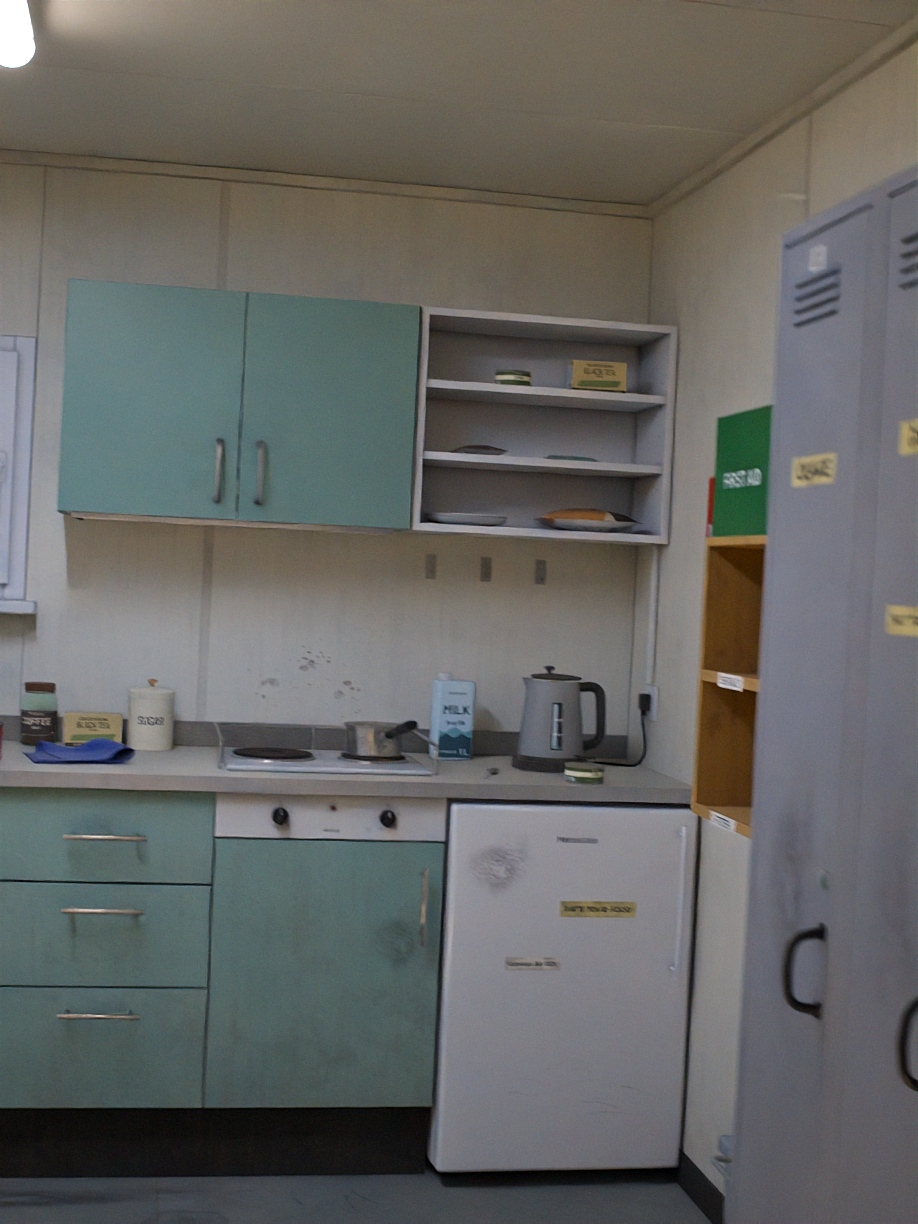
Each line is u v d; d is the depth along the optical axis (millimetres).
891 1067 1711
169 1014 3524
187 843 3521
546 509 4217
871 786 1793
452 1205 3522
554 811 3622
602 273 4247
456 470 4173
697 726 2798
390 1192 3580
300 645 4133
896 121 2854
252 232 4083
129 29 3023
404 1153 3695
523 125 3551
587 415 4230
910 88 2804
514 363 4192
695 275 3909
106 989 3499
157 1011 3519
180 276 4054
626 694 4289
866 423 1847
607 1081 3660
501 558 4219
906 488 1741
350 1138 3671
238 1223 3363
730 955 3479
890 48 2837
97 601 4040
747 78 3141
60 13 2947
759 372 3465
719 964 3541
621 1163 3671
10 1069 3467
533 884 3617
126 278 4031
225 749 3927
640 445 4214
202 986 3535
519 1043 3621
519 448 4200
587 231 4236
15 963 3463
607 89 3260
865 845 1801
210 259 4066
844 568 1890
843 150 3077
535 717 3918
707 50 2989
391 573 4169
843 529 1897
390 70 3205
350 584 4151
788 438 2074
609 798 3661
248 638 4109
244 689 4111
